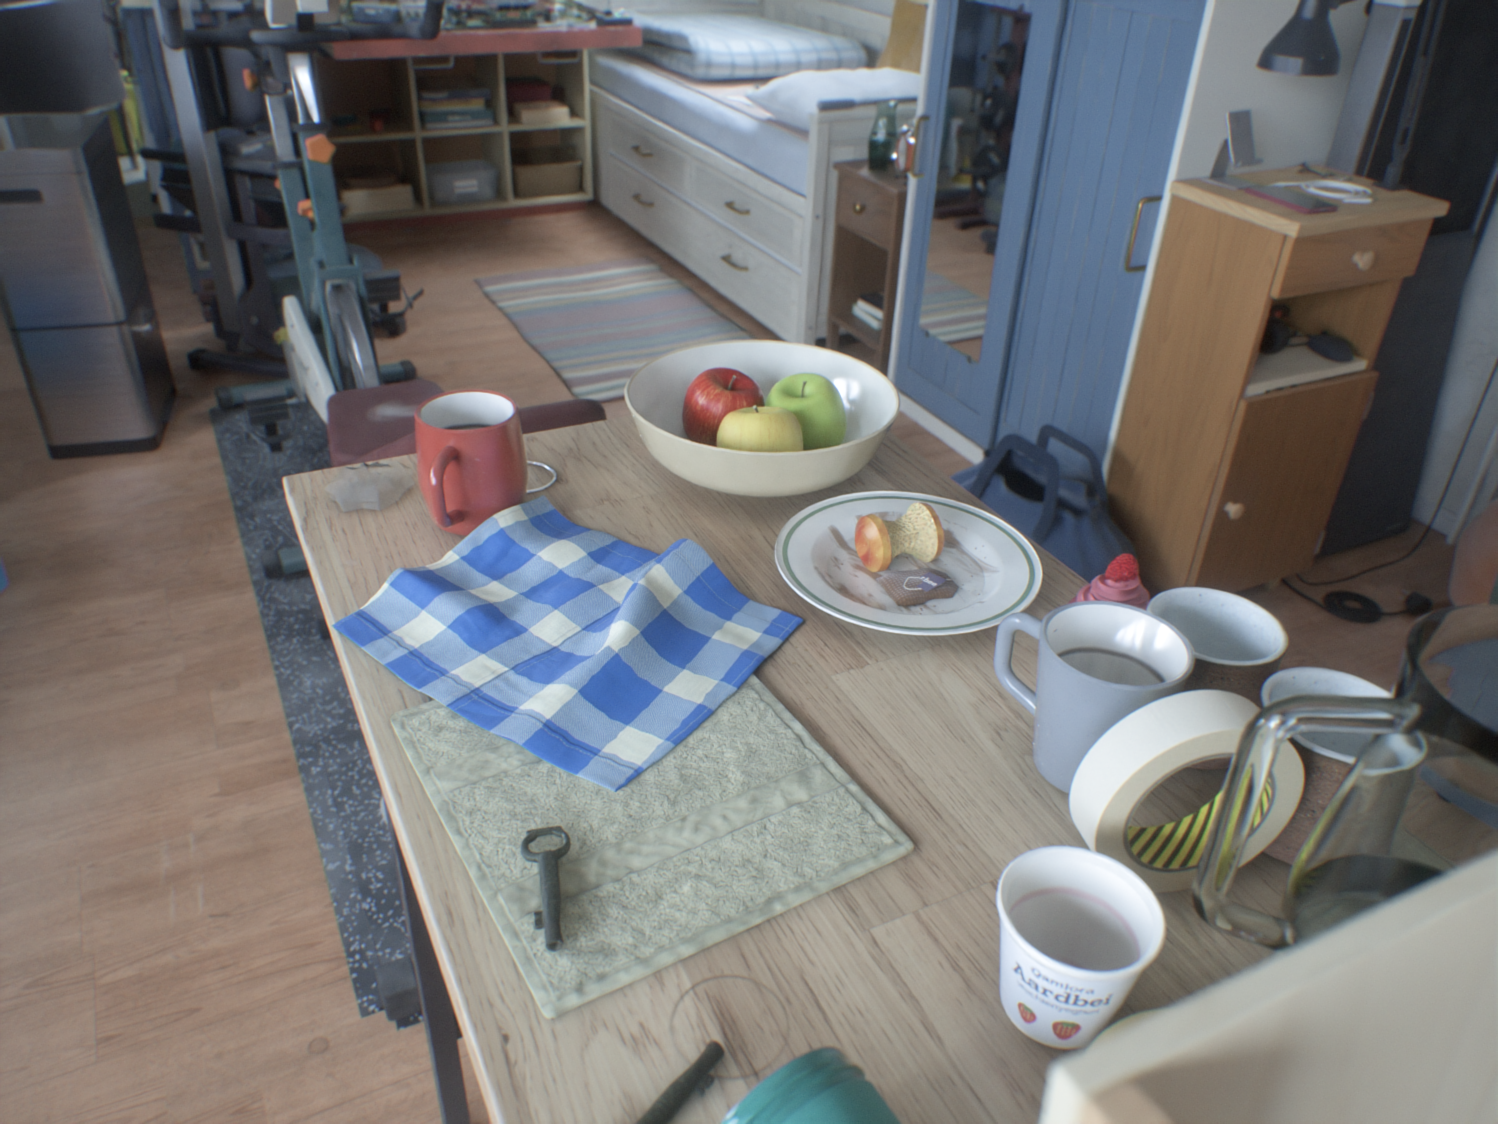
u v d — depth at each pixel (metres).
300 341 2.588
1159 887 0.609
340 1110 1.468
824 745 0.703
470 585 0.830
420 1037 1.560
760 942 0.577
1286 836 0.622
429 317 3.789
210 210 3.028
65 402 2.818
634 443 1.036
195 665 2.217
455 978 0.553
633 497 0.953
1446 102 2.273
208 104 2.911
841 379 1.042
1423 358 2.559
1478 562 2.381
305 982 1.627
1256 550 2.382
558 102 4.718
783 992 0.553
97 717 2.082
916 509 0.863
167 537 2.600
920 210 2.975
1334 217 1.974
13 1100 1.465
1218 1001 0.228
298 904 1.742
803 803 0.655
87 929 1.690
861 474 1.000
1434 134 2.304
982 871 0.621
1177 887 0.612
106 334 2.761
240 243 3.180
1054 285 2.629
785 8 4.923
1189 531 2.319
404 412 2.064
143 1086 1.487
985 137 2.687
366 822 1.874
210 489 2.789
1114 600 0.743
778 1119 0.423
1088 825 0.583
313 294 2.657
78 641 2.268
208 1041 1.544
